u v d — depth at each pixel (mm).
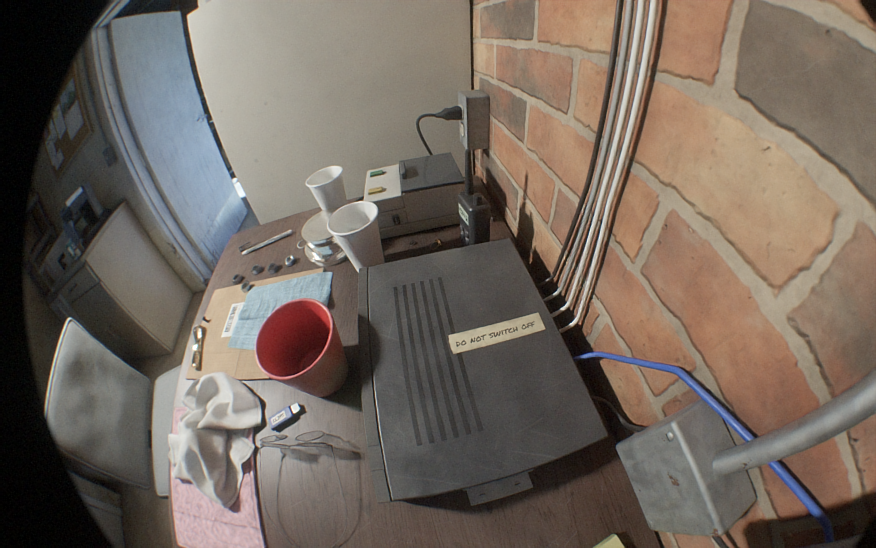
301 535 175
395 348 292
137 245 765
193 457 173
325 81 431
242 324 361
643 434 168
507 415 244
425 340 300
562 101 256
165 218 918
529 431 233
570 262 313
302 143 508
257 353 234
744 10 53
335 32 363
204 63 265
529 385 265
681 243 162
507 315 323
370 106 508
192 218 1170
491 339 301
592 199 244
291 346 304
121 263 622
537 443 224
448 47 461
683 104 125
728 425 125
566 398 254
